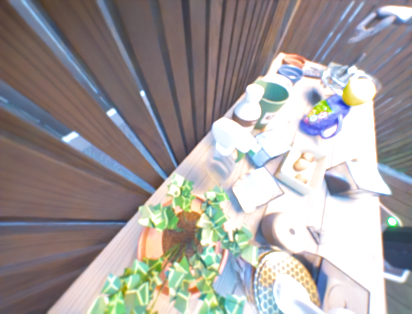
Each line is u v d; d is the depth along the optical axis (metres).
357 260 0.284
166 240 0.214
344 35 0.891
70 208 0.181
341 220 0.325
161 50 0.215
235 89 0.589
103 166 0.216
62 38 0.121
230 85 0.521
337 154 0.434
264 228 0.279
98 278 0.246
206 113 0.457
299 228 0.247
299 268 0.158
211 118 0.523
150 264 0.127
